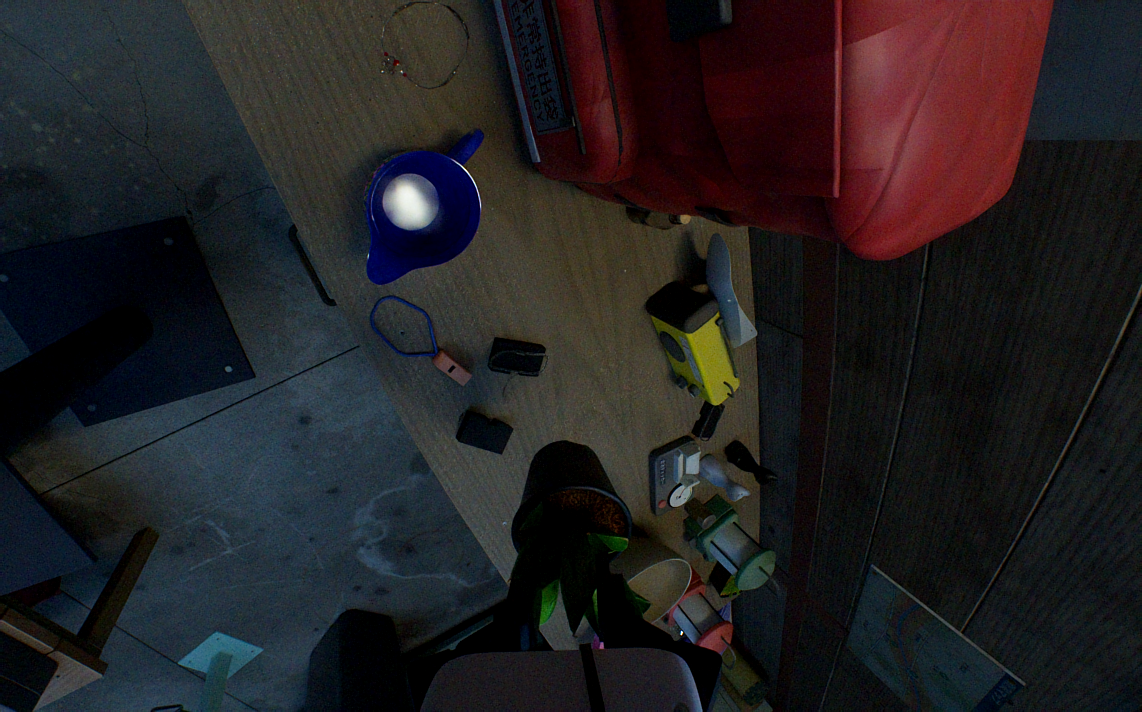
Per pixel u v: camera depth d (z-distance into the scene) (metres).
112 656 1.190
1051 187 0.314
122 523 1.080
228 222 0.968
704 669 0.159
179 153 0.873
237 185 0.949
